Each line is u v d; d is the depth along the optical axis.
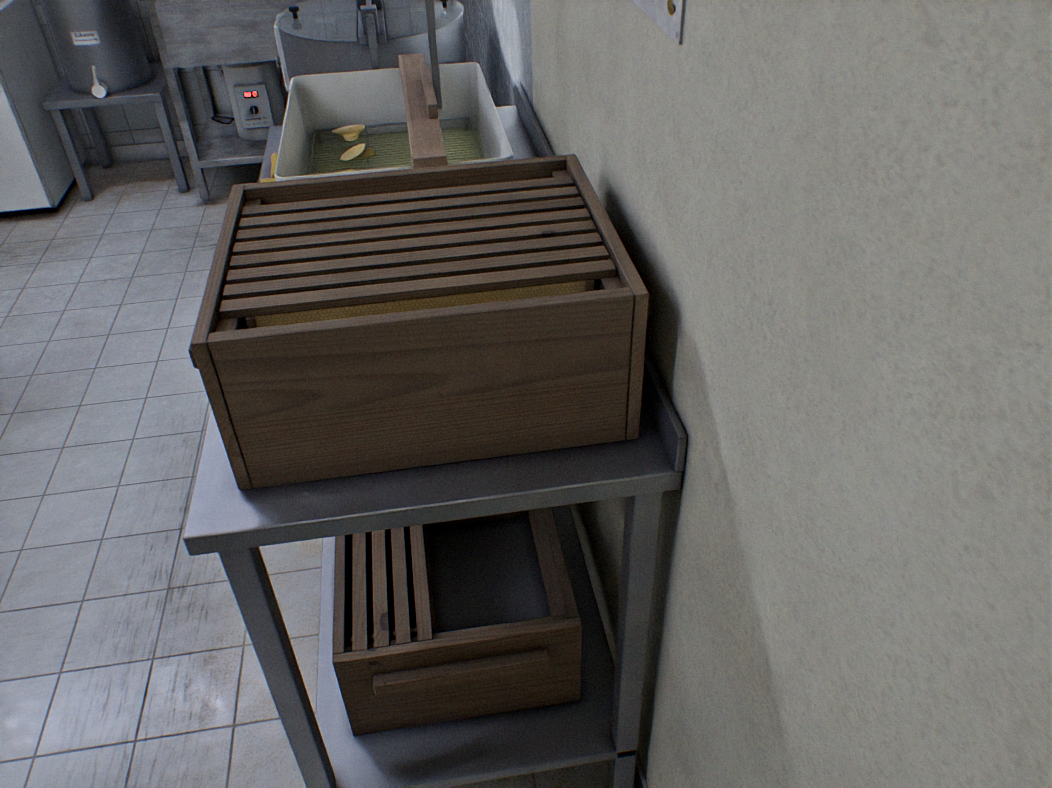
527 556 1.852
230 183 3.932
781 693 0.836
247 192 1.247
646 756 1.542
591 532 1.846
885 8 0.522
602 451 1.107
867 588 0.634
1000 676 0.489
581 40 1.365
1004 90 0.428
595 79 1.302
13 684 1.867
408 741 1.521
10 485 2.369
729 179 0.809
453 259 1.079
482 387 1.029
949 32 0.465
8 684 1.867
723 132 0.809
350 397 1.007
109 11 3.436
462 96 1.972
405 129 1.994
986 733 0.509
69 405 2.648
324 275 1.048
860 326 0.598
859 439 0.619
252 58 3.406
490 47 2.634
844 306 0.618
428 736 1.528
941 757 0.561
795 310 0.700
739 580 0.919
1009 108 0.426
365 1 2.329
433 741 1.520
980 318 0.468
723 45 0.784
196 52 3.359
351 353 0.970
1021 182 0.424
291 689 1.236
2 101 3.358
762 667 0.880
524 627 1.435
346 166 1.776
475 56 3.147
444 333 0.973
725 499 0.933
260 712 1.795
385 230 1.138
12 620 2.003
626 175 1.187
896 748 0.620
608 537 1.654
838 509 0.666
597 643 1.672
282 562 2.120
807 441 0.707
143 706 1.815
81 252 3.442
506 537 1.898
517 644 1.440
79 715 1.802
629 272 1.022
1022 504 0.452
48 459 2.451
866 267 0.581
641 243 1.151
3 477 2.396
